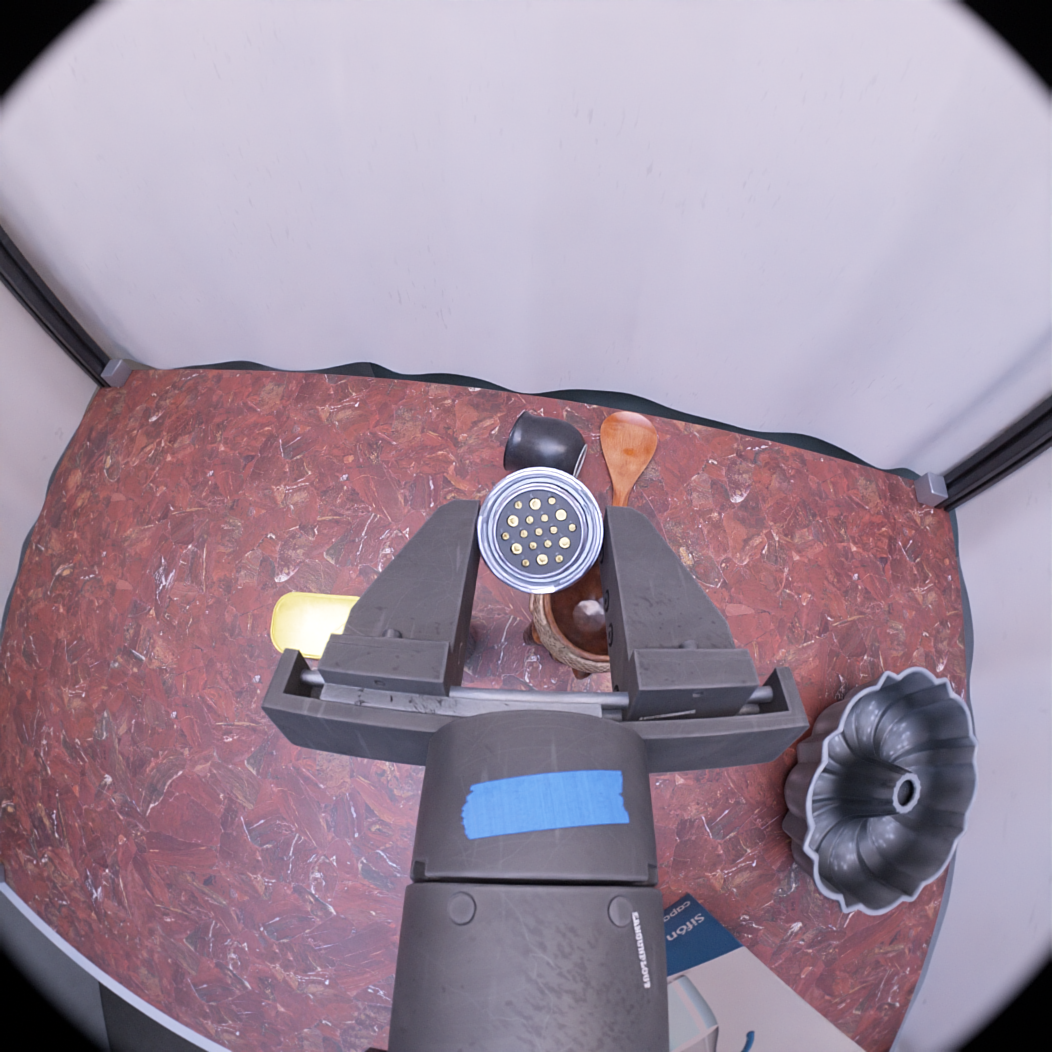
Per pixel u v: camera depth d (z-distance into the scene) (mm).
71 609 436
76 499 498
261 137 269
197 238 362
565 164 288
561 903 62
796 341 405
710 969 228
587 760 86
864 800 337
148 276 409
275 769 394
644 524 169
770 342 419
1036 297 226
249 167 293
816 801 383
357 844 371
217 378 577
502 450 536
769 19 148
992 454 415
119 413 557
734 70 194
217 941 302
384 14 175
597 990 50
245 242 371
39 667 399
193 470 519
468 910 62
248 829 365
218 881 335
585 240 362
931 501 520
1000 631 406
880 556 500
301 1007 281
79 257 347
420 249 393
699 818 390
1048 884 179
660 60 200
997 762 344
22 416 427
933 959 273
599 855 71
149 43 144
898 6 95
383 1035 277
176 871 331
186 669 425
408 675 109
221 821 364
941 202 211
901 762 393
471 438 541
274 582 469
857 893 299
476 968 53
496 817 76
